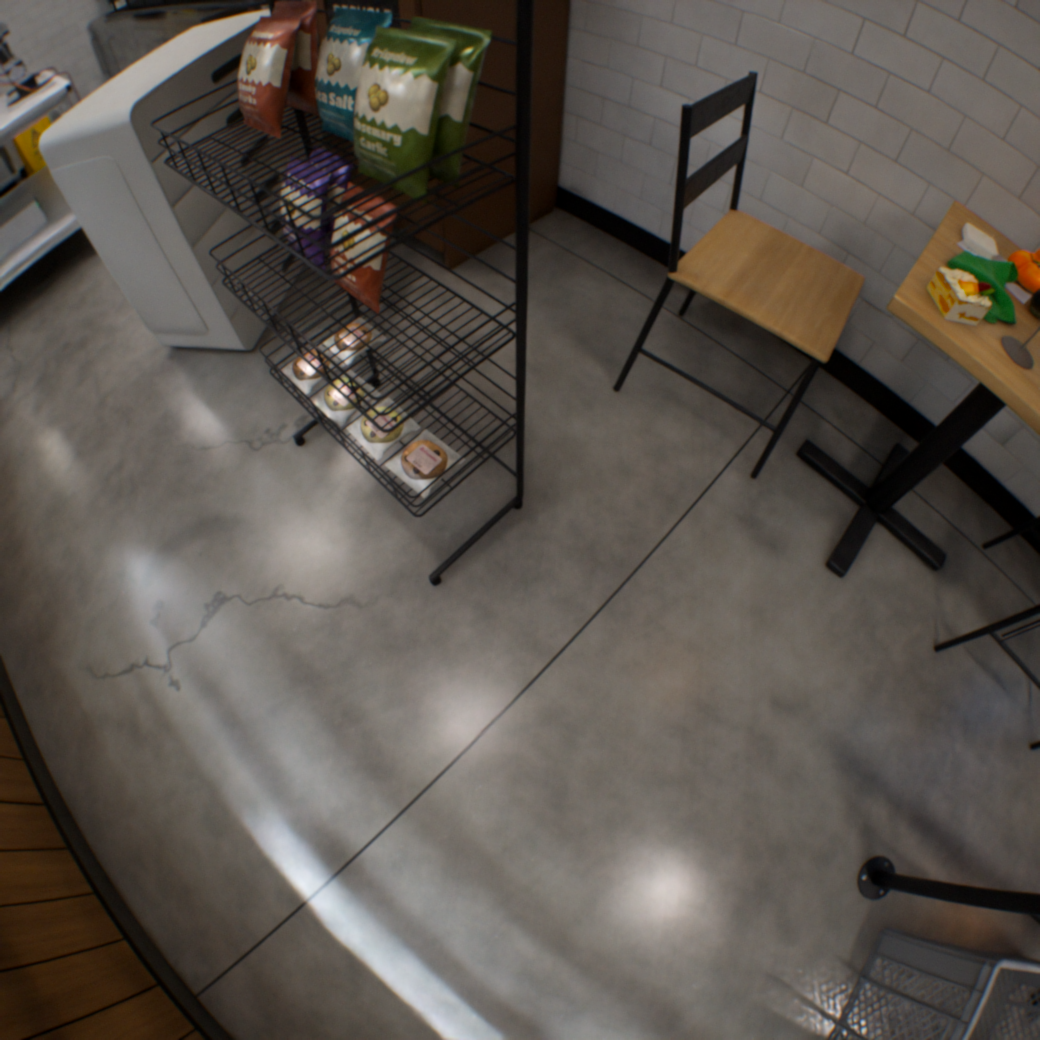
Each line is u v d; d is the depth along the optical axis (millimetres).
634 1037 817
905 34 731
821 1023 801
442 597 1244
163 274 1238
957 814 1004
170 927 863
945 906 901
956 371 1239
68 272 1842
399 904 942
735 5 944
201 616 1197
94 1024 473
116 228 1081
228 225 1276
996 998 750
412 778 1063
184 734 1069
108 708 1077
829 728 1117
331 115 596
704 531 1334
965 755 1070
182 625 1184
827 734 1111
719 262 1125
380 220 485
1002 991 753
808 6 831
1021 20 505
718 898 956
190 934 863
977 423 930
